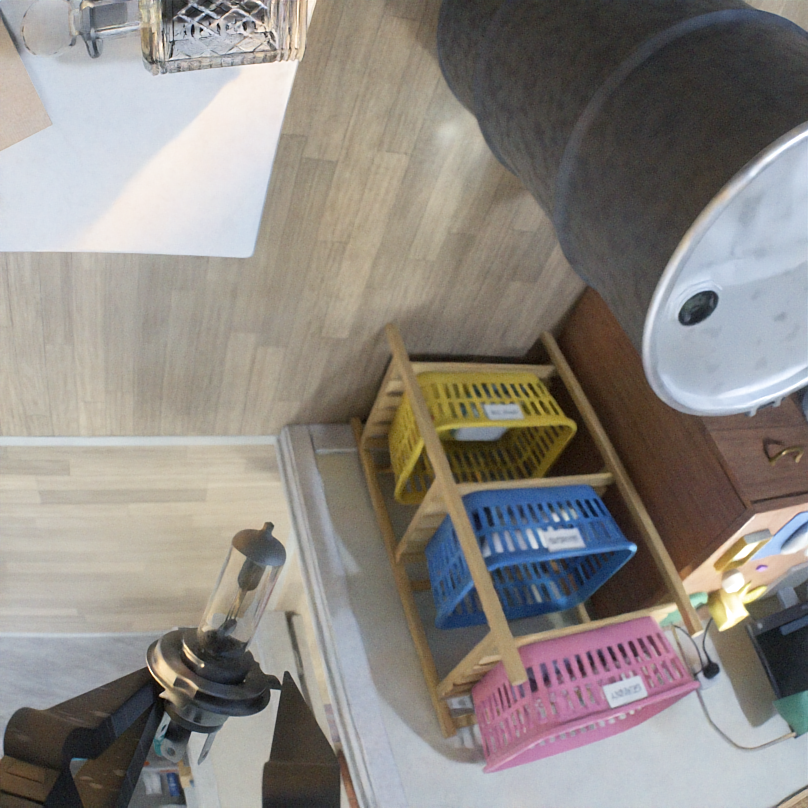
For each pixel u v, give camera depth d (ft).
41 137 1.083
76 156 1.140
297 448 5.750
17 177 1.123
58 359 4.618
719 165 1.888
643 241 2.170
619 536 4.699
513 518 4.715
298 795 0.472
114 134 1.136
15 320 4.236
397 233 4.688
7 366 4.501
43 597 7.024
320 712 8.028
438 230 4.765
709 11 2.124
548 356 6.149
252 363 5.237
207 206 1.321
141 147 1.175
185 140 1.195
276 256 4.548
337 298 4.987
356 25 3.465
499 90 3.011
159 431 5.509
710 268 2.157
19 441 5.089
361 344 5.416
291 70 1.154
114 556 6.739
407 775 4.155
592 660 4.043
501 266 5.189
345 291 4.958
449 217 4.702
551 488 4.844
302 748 0.558
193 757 7.237
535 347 6.035
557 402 6.022
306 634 9.548
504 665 3.687
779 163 1.862
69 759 0.482
